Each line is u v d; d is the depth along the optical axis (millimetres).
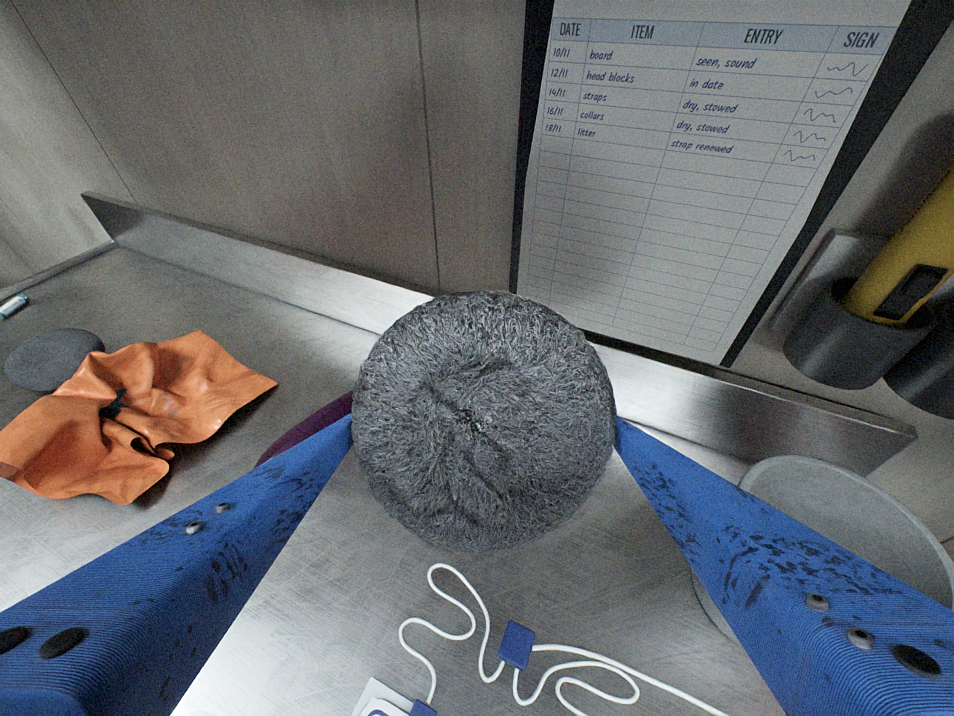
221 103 462
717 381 387
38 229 966
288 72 398
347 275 528
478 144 362
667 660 313
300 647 320
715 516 88
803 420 374
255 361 549
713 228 308
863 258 283
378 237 492
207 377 508
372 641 323
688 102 266
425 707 288
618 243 348
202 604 72
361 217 482
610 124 293
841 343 272
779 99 246
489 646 320
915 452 371
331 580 354
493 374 139
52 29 503
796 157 260
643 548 372
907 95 233
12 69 594
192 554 75
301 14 356
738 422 407
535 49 284
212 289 669
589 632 326
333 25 350
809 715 60
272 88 419
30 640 57
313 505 403
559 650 318
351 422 153
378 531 385
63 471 409
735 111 259
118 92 526
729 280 328
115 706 55
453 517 136
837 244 284
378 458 137
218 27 400
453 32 313
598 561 364
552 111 305
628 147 298
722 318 352
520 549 372
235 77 430
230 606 80
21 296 637
